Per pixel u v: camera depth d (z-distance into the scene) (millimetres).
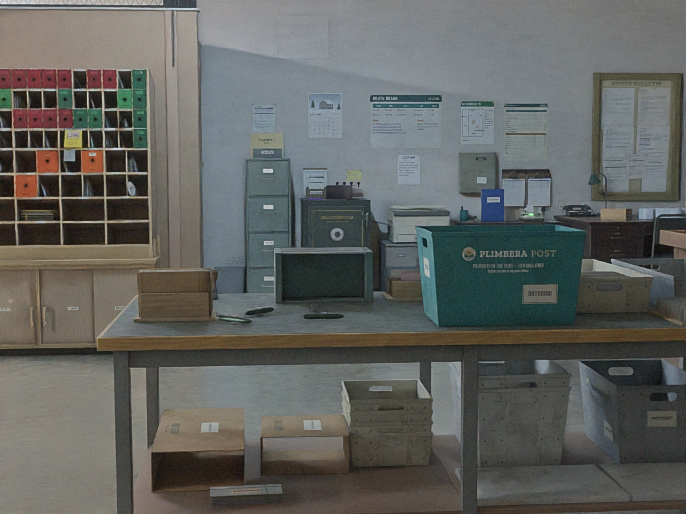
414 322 3360
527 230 3564
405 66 10064
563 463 3784
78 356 7231
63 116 7140
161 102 7579
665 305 3436
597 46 10194
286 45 9958
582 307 3546
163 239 7667
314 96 10019
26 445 4964
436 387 6202
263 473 3662
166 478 3608
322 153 10075
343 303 3814
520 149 10221
